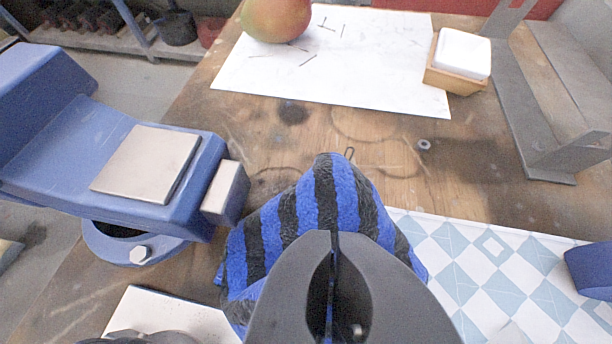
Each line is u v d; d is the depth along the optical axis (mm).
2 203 1242
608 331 209
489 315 217
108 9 1911
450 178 296
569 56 429
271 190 287
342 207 194
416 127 341
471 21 499
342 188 197
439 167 304
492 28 441
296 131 340
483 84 336
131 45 1784
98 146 179
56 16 1857
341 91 379
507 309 219
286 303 71
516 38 463
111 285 234
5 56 159
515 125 335
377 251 103
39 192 154
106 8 1902
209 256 248
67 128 171
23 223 1182
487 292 227
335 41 457
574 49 441
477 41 381
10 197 209
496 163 307
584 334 208
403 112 353
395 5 564
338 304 113
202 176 179
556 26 485
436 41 389
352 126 344
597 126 339
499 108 360
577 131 334
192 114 360
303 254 98
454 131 337
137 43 1794
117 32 1883
